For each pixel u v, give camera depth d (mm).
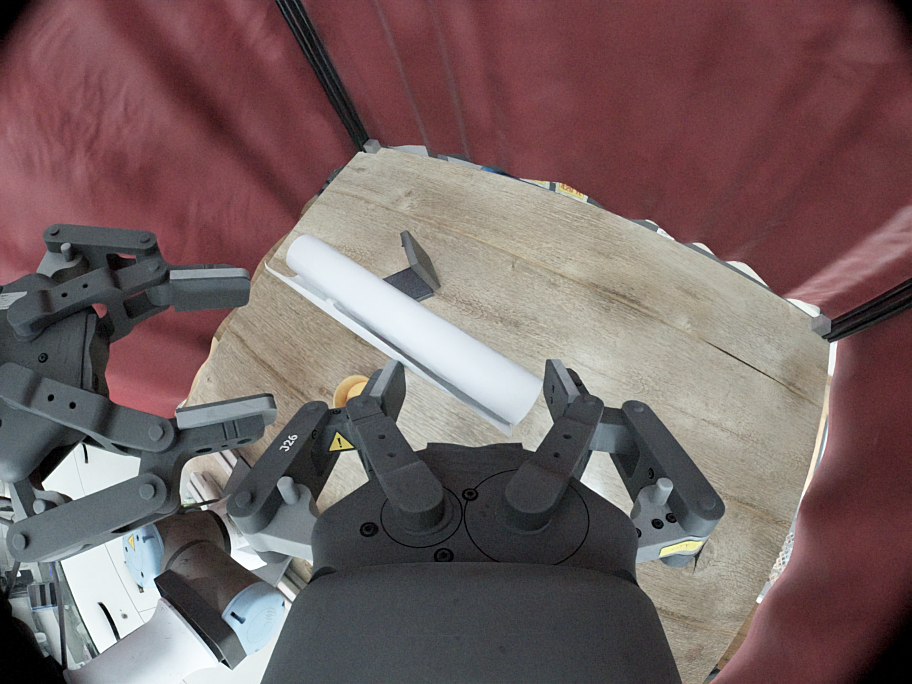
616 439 105
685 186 378
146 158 312
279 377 512
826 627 114
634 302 447
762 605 228
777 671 130
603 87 325
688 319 421
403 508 61
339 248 588
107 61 177
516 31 300
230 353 555
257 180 507
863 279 257
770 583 660
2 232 140
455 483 78
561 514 66
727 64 202
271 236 615
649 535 61
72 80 150
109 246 82
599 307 455
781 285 378
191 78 306
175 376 505
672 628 262
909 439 138
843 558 157
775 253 359
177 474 73
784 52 142
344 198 640
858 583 116
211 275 110
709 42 190
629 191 445
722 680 187
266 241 613
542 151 490
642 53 247
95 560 461
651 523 64
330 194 656
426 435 435
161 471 66
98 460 818
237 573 218
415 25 357
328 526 62
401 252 555
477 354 155
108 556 520
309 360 512
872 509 147
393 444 85
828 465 265
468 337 163
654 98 286
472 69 398
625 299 452
